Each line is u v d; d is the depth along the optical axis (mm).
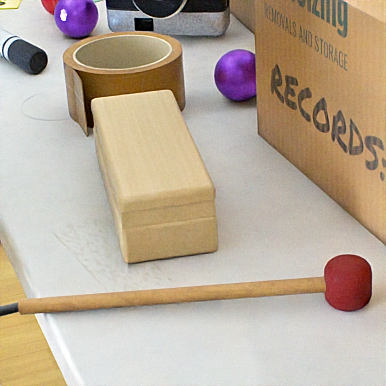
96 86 911
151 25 1101
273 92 852
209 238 738
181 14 1089
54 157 886
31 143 912
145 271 729
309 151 815
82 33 1113
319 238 754
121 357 648
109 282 720
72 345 661
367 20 695
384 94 695
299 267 723
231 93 946
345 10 718
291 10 791
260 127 891
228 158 868
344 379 619
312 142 807
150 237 730
